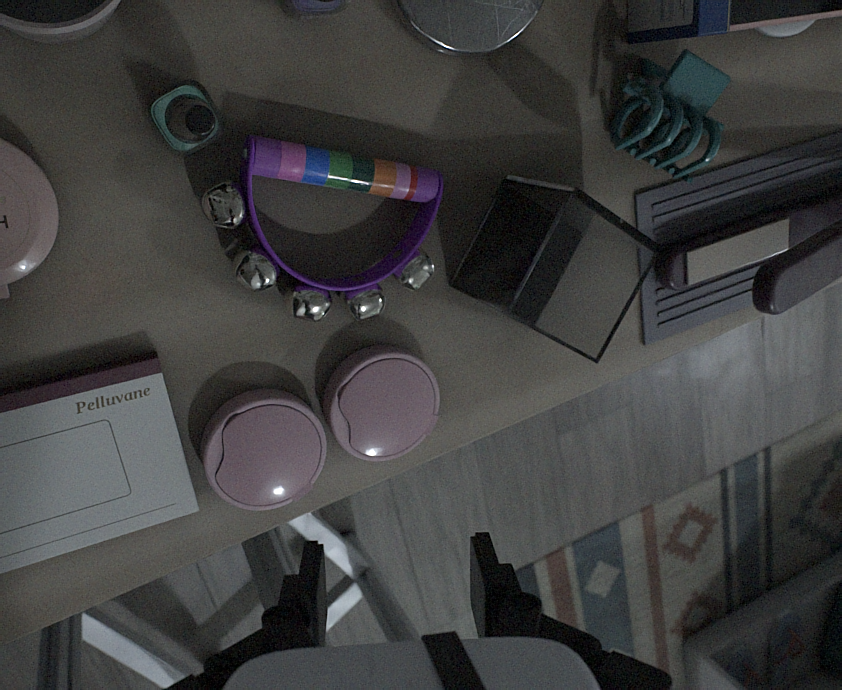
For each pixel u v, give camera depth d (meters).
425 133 0.433
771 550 1.966
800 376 1.797
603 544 1.703
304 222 0.421
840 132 0.558
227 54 0.378
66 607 0.438
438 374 0.489
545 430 1.533
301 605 0.234
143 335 0.406
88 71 0.356
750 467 1.824
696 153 0.515
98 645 1.135
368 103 0.414
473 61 0.431
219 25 0.372
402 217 0.444
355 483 0.490
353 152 0.420
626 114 0.473
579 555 1.683
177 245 0.398
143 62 0.364
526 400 0.525
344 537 1.395
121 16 0.354
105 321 0.396
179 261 0.401
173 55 0.368
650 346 0.555
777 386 1.775
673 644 1.927
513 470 1.533
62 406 0.390
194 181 0.391
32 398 0.382
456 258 0.467
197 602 1.337
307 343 0.445
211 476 0.428
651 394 1.619
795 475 1.905
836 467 1.964
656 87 0.438
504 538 1.582
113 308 0.395
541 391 0.527
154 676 1.192
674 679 1.977
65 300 0.384
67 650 0.998
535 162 0.467
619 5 0.456
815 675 2.021
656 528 1.758
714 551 1.872
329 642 0.737
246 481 0.435
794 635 1.864
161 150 0.380
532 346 0.512
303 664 0.193
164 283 0.401
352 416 0.450
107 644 1.141
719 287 0.560
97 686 1.311
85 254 0.381
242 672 0.192
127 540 0.440
